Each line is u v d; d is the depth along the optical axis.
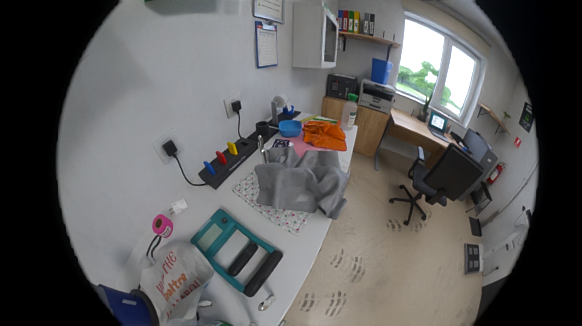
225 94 0.432
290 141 0.567
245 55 0.422
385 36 0.988
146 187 0.238
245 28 0.340
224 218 0.281
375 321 0.424
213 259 0.220
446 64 0.766
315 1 0.392
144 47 0.096
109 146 0.106
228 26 0.278
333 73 1.628
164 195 0.305
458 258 0.536
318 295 0.690
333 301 0.641
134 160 0.191
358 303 0.595
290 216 0.329
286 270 0.233
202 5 0.145
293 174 0.338
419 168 1.041
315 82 1.213
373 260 0.864
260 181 0.380
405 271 0.710
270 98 0.698
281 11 0.413
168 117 0.266
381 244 0.963
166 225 0.239
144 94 0.168
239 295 0.177
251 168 0.456
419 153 0.896
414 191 1.376
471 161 0.402
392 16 0.724
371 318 0.458
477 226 0.668
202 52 0.265
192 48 0.228
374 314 0.481
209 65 0.315
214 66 0.333
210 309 0.133
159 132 0.252
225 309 0.143
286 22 0.499
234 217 0.322
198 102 0.344
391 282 0.671
